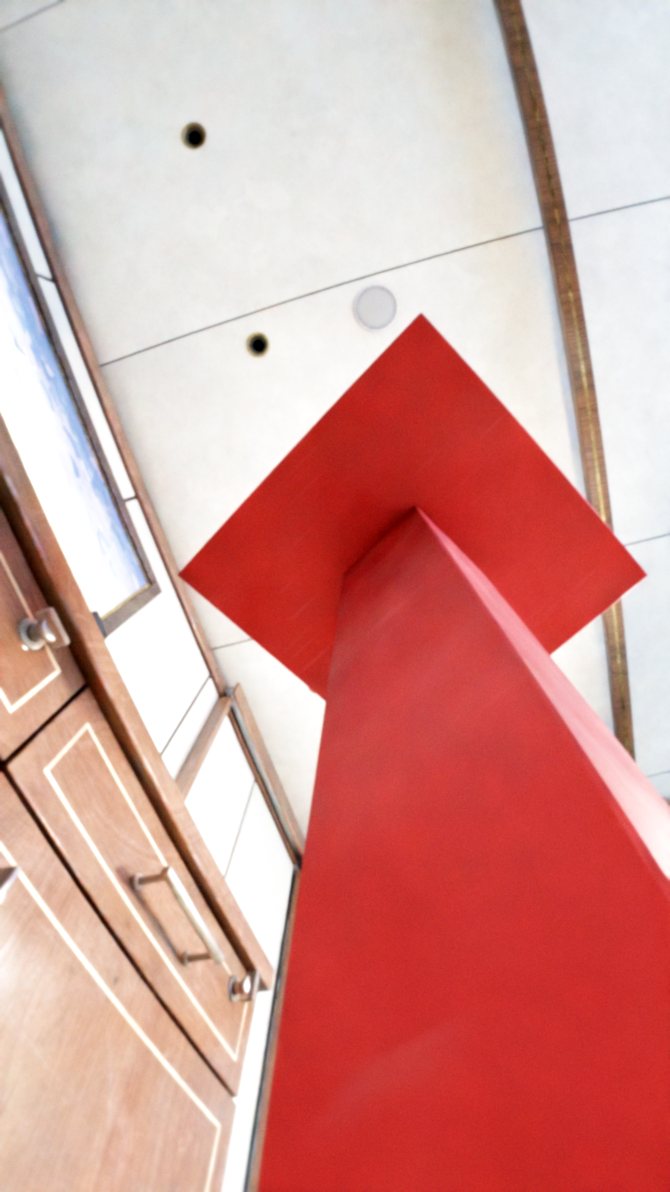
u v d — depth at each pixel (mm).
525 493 459
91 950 403
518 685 143
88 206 1426
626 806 97
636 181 1374
